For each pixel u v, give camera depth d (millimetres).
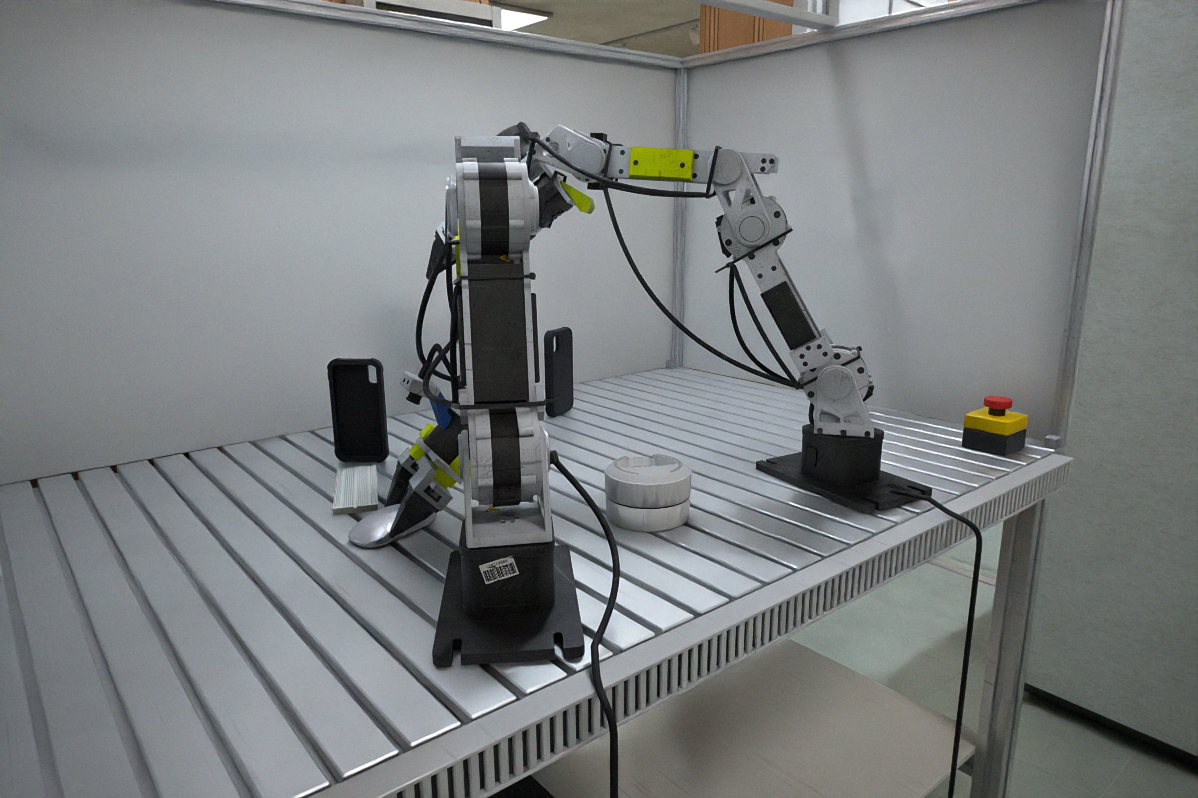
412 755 556
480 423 712
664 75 1730
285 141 1261
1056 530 1781
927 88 1342
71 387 1137
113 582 813
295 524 960
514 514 756
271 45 1223
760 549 881
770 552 874
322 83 1280
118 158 1123
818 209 1544
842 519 965
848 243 1504
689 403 1558
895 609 2365
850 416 1103
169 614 747
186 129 1170
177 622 733
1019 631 1305
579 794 1295
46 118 1064
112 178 1123
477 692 623
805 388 1050
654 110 1730
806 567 846
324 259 1333
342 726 583
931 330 1403
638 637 702
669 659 686
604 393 1633
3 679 645
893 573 908
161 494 1065
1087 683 1781
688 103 1760
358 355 1401
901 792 1294
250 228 1251
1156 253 1553
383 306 1415
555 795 1293
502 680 651
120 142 1122
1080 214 1175
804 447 1089
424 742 570
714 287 1785
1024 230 1257
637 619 741
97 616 744
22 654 703
